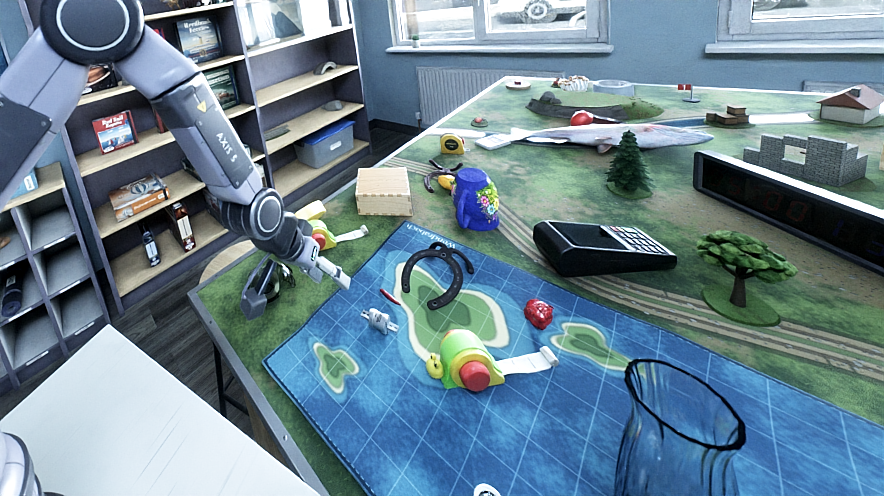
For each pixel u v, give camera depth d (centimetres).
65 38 27.9
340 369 54.4
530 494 38.1
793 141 75.0
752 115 102.5
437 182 99.0
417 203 91.5
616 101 118.6
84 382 58.2
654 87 133.6
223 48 244.3
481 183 76.2
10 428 53.2
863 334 46.6
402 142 319.5
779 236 62.9
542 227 66.9
